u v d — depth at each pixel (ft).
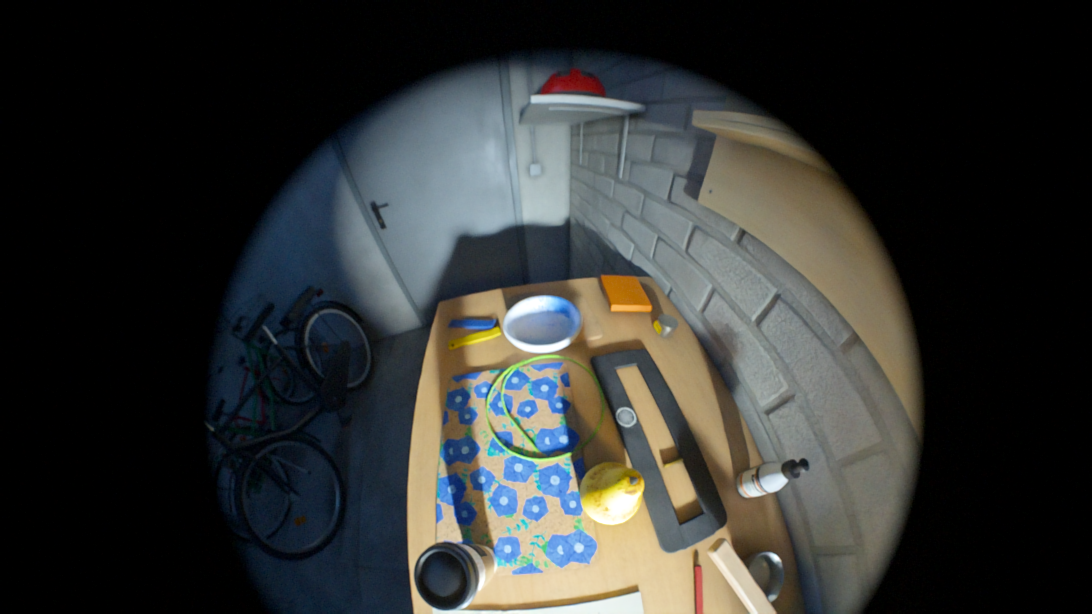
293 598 2.099
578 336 1.387
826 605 0.473
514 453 1.018
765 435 0.992
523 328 1.387
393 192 2.598
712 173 0.753
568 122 1.915
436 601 0.459
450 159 2.461
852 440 0.502
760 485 0.779
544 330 1.375
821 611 0.489
